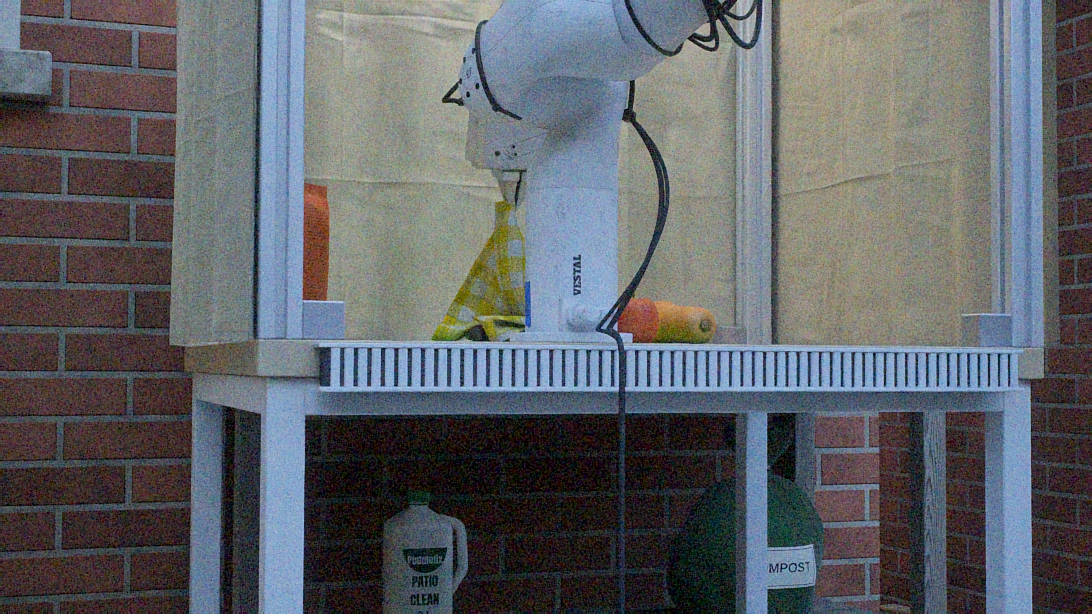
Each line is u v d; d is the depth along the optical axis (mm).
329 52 2078
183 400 2596
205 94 1561
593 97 1499
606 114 1503
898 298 1907
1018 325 1618
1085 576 3710
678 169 2259
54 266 2530
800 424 2956
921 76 1887
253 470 2153
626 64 1415
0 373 2495
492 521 2781
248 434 2153
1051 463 3836
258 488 2155
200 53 1573
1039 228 1631
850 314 2033
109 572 2545
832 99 2109
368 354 1357
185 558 2588
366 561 2697
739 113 2249
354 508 2693
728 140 2268
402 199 2101
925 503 2540
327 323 1375
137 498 2564
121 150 2574
